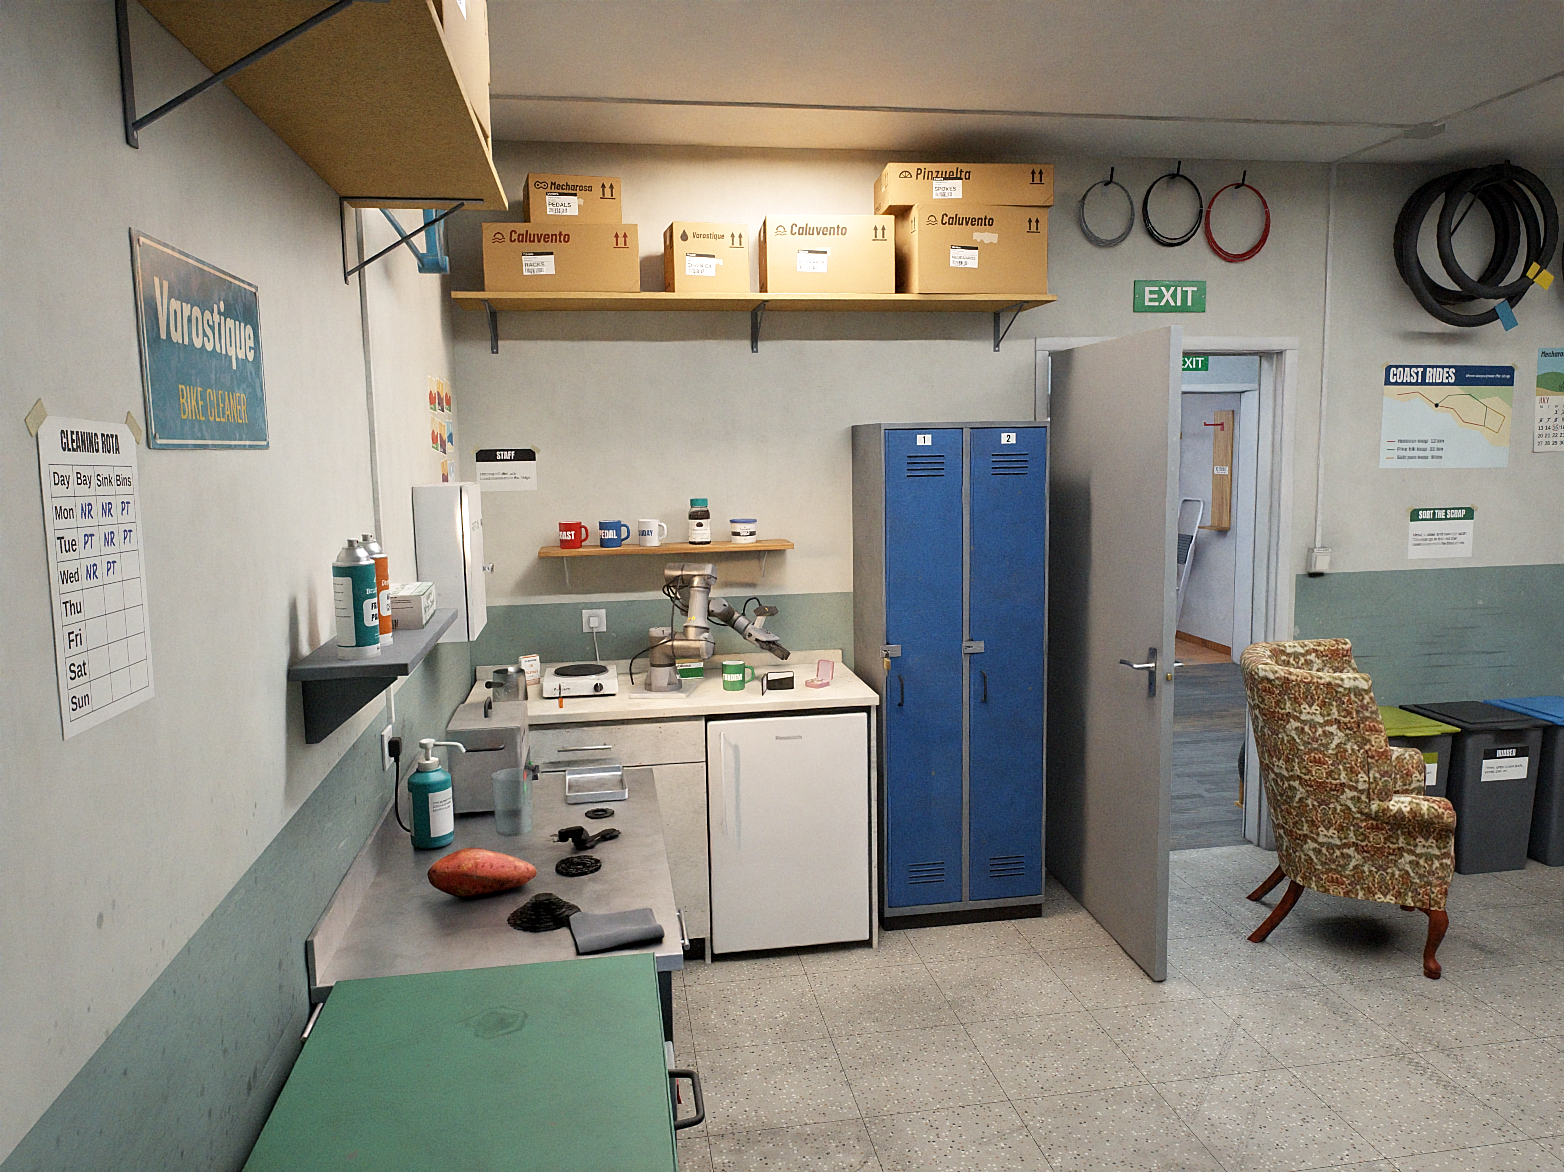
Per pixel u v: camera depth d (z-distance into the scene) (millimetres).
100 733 1093
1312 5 2774
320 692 1808
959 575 3840
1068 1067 3085
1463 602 4696
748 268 3783
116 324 1164
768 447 4133
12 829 927
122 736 1142
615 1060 1522
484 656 4050
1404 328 4503
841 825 3737
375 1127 1380
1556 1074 3010
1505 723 4315
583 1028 1607
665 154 3950
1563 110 3720
